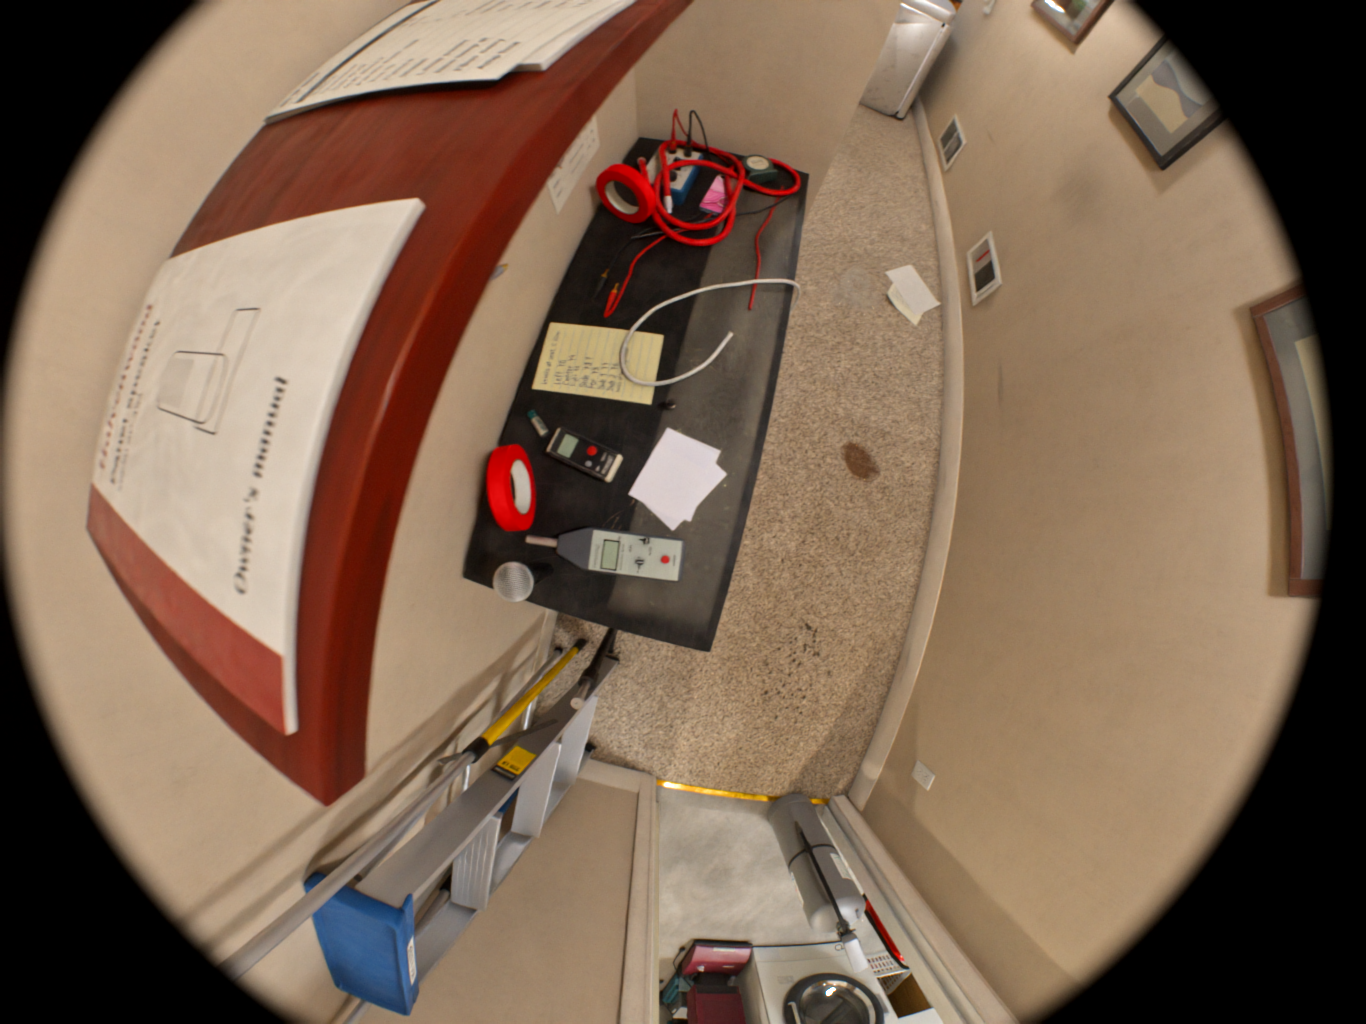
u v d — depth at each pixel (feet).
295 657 0.201
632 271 2.086
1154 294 1.490
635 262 2.091
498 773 1.823
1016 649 2.627
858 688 4.338
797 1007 2.097
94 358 0.189
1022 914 1.004
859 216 5.434
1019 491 3.185
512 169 0.269
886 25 1.034
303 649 0.202
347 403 0.230
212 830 0.331
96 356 0.192
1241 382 0.765
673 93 1.942
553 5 0.315
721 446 1.938
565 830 2.802
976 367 4.274
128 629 0.277
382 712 1.271
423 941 0.978
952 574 3.989
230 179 0.293
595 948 1.499
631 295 2.061
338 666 0.215
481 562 1.838
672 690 4.342
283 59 0.263
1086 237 2.199
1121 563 1.754
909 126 6.056
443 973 0.919
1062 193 2.412
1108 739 1.300
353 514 0.222
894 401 4.917
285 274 0.236
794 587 4.542
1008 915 1.100
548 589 1.825
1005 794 1.948
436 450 1.453
